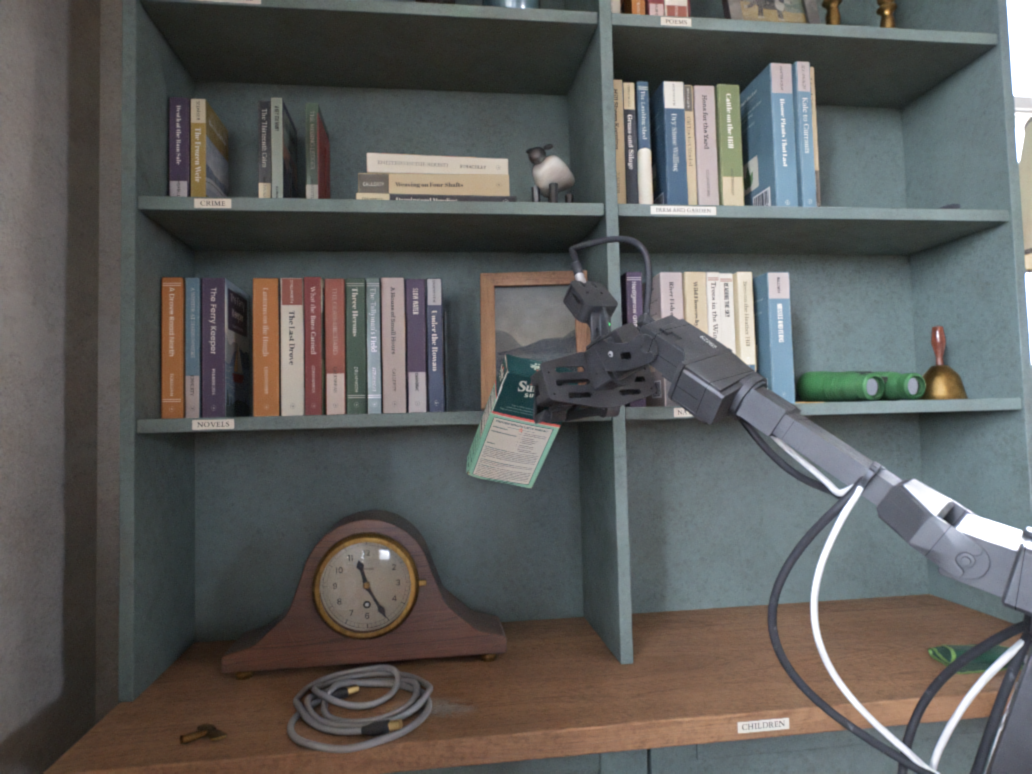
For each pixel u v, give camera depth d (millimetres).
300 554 1079
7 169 857
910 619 1075
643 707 779
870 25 1265
